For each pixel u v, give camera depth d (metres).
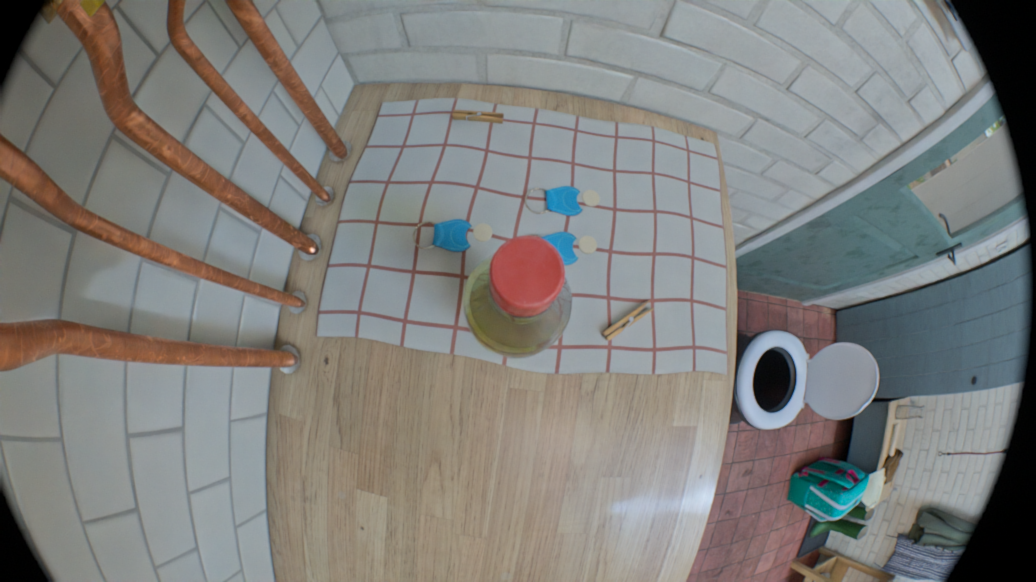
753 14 0.221
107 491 0.090
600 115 0.447
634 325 0.384
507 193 0.419
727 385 0.367
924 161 0.208
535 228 0.409
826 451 1.119
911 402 0.703
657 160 0.431
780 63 0.268
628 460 0.352
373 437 0.359
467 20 0.344
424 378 0.374
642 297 0.391
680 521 0.330
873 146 0.287
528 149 0.432
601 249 0.404
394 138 0.439
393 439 0.359
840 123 0.299
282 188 0.356
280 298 0.339
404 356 0.379
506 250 0.147
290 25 0.265
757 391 1.129
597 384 0.372
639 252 0.403
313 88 0.360
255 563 0.270
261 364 0.305
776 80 0.299
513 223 0.410
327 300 0.392
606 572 0.318
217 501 0.237
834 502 0.737
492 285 0.146
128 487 0.117
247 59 0.225
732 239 0.408
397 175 0.426
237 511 0.267
